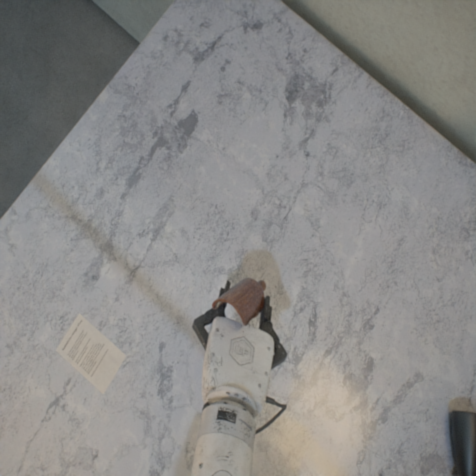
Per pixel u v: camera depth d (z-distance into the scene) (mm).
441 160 1141
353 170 1122
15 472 930
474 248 1092
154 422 966
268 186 1102
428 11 1019
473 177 1134
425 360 1024
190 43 1182
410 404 1001
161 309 1021
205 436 621
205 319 740
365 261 1071
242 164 1111
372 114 1161
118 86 1143
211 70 1167
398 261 1075
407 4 1042
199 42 1184
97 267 1036
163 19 1194
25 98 1984
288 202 1095
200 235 1065
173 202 1080
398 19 1084
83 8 2103
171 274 1040
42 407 961
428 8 1014
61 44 2054
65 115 1975
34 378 974
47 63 2028
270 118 1144
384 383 1008
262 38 1196
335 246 1075
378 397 1001
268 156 1120
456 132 1193
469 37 995
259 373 689
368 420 988
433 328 1042
